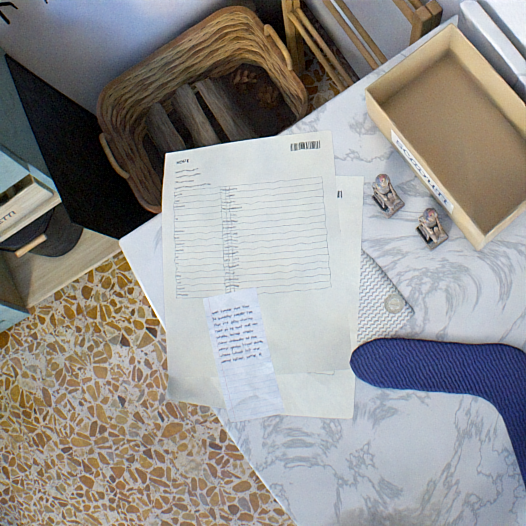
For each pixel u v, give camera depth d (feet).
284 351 2.380
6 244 4.595
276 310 2.454
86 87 5.573
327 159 2.708
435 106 2.755
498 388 2.228
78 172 4.534
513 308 2.375
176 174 2.757
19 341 5.276
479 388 2.237
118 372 5.135
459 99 2.758
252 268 2.535
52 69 5.135
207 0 5.731
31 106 4.420
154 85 5.750
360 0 4.474
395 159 2.684
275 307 2.460
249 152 2.752
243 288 2.502
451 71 2.815
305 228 2.589
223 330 2.433
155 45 5.747
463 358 2.297
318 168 2.694
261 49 5.882
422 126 2.723
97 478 4.646
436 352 2.318
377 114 2.607
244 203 2.656
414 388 2.268
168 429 4.886
